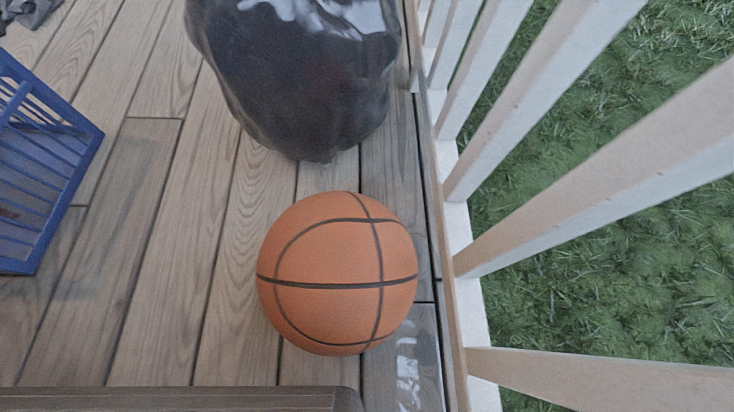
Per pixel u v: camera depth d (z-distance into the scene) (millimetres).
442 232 476
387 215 399
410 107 737
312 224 358
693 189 666
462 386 387
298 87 437
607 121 754
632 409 164
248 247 576
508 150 347
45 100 545
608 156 181
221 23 391
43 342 498
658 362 173
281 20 365
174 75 757
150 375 484
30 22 815
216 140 679
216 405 312
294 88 440
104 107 706
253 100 481
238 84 461
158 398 346
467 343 399
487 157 361
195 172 642
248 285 546
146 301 531
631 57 865
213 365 491
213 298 535
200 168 647
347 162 664
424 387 488
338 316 331
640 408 160
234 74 445
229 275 553
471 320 411
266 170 649
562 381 217
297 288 335
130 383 479
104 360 490
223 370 489
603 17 201
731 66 124
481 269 372
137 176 633
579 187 203
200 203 613
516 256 309
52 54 773
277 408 305
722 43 889
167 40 808
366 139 692
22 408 300
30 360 486
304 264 336
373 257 344
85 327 510
